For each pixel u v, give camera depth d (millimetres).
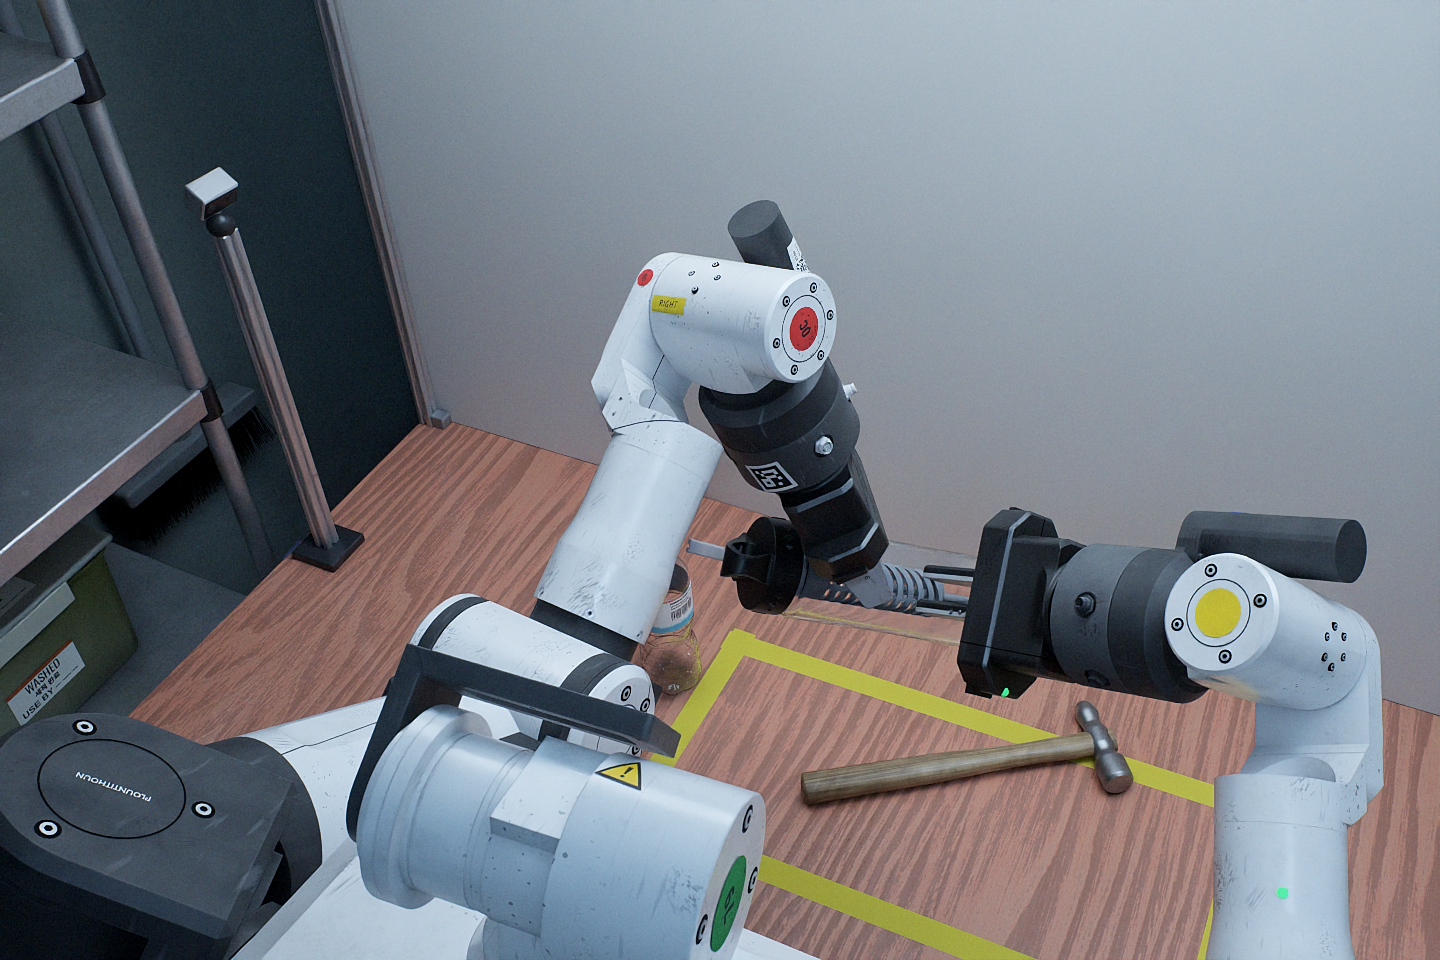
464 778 410
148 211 1933
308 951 480
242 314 1368
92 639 1635
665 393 862
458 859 402
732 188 1332
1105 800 1296
